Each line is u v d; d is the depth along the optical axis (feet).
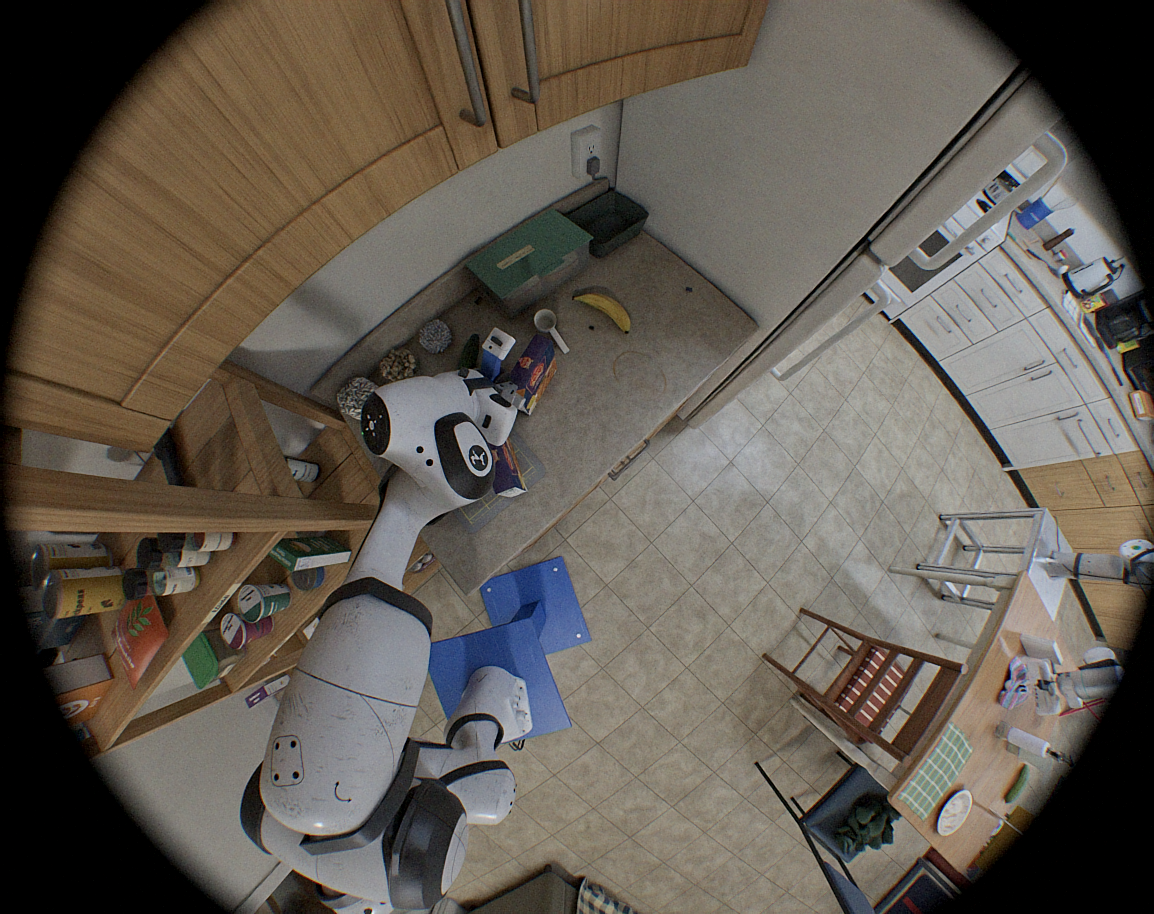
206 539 0.981
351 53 0.404
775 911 3.173
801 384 5.529
